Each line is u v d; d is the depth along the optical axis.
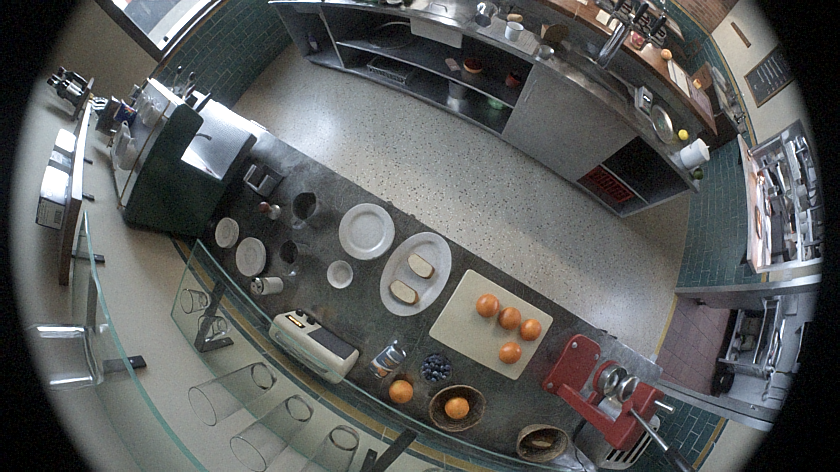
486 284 0.719
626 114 0.834
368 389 0.681
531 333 0.645
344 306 0.746
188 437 0.170
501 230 1.663
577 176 1.487
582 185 1.564
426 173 1.773
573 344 0.652
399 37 1.531
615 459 0.398
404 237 0.779
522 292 0.723
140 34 0.658
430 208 1.721
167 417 0.168
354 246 0.752
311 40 1.814
